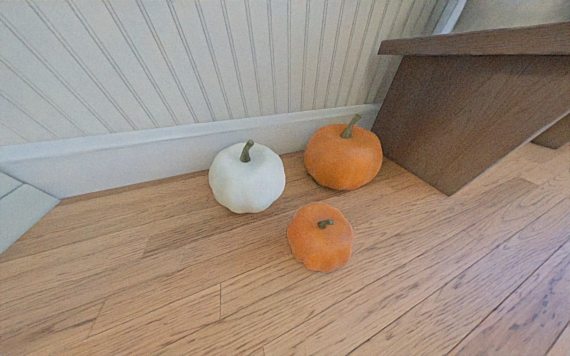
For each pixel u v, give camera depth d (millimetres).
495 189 486
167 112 410
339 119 641
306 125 598
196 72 376
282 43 401
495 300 265
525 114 302
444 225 382
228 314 249
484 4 323
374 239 352
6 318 244
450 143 424
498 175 544
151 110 395
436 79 420
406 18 474
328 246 241
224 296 267
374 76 575
